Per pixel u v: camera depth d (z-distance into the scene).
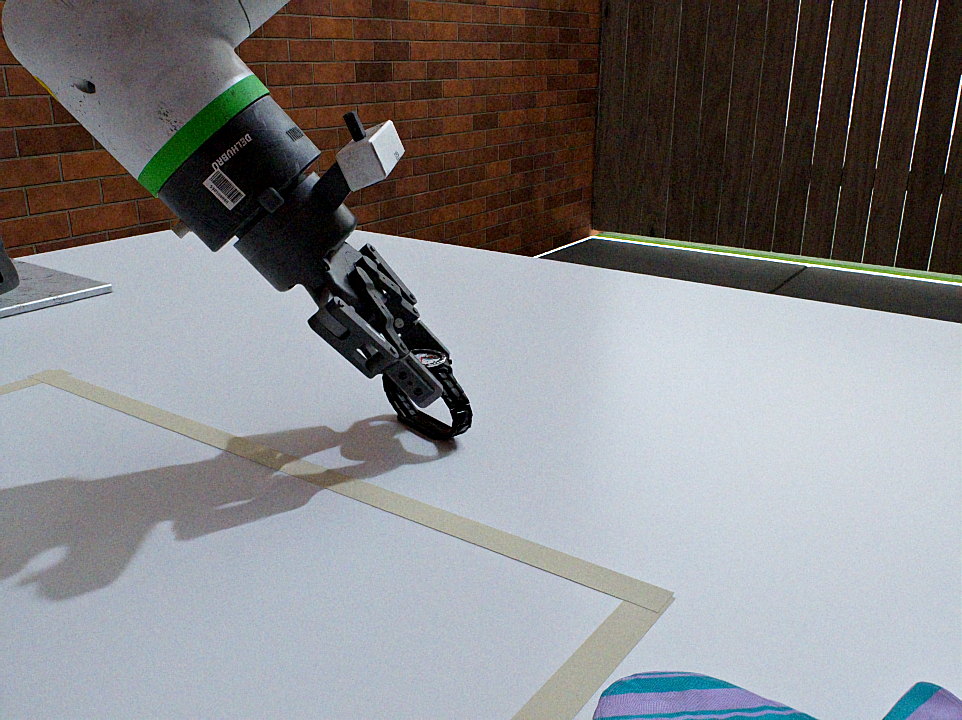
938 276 4.123
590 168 4.835
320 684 0.385
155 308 0.948
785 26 4.110
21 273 1.054
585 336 0.857
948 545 0.494
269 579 0.462
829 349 0.820
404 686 0.384
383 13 3.231
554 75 4.328
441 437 0.620
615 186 4.830
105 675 0.390
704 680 0.384
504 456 0.602
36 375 0.751
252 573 0.467
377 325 0.585
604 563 0.476
